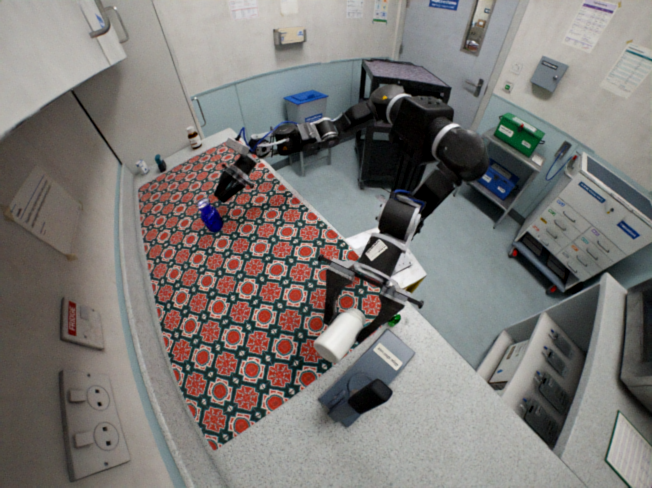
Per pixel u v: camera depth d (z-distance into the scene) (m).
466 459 0.300
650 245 0.803
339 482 0.292
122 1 0.399
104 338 0.288
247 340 0.462
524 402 0.627
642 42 0.507
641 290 0.413
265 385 0.406
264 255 0.594
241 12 0.987
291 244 0.616
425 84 1.189
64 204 0.322
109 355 0.277
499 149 1.689
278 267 0.574
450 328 1.317
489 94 1.467
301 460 0.318
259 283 0.546
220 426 0.345
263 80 1.464
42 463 0.094
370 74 1.254
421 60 1.768
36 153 0.268
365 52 1.782
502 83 1.325
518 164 1.601
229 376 0.411
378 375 0.413
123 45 0.494
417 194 0.502
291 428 0.356
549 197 1.263
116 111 0.629
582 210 0.951
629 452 0.226
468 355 1.201
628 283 0.843
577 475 0.234
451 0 1.174
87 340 0.238
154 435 0.253
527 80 1.154
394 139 0.576
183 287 0.529
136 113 0.695
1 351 0.114
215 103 1.360
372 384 0.237
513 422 0.330
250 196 0.727
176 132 0.888
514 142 1.333
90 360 0.230
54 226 0.273
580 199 0.937
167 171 0.844
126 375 0.289
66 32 0.114
